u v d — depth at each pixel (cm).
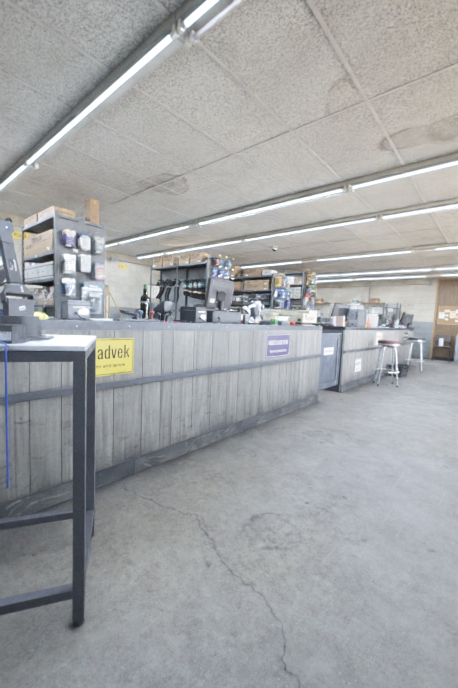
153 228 573.4
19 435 152.5
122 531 150.1
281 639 102.6
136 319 213.6
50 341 105.3
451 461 245.5
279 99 224.0
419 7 154.9
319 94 217.3
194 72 203.3
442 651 101.0
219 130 264.7
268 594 119.2
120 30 175.3
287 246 666.6
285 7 158.2
